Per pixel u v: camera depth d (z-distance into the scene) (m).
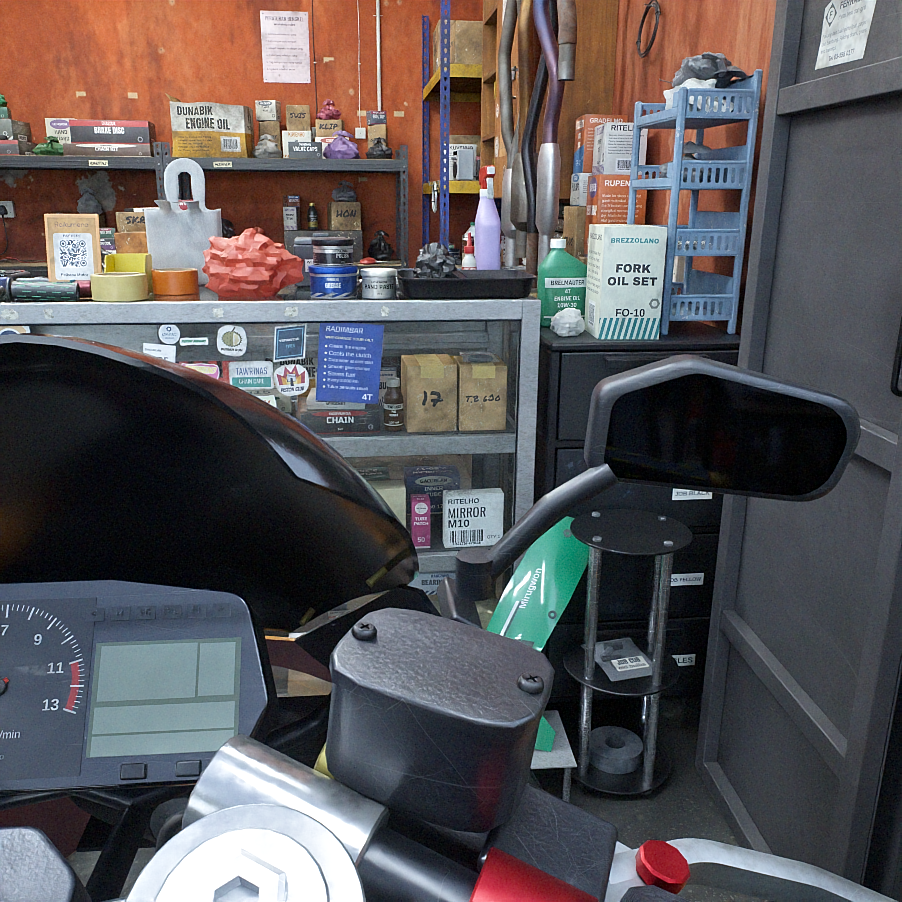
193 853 0.211
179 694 0.391
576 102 2.826
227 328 1.635
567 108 2.828
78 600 0.404
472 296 1.688
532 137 2.440
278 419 0.343
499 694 0.232
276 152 4.325
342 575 0.530
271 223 4.788
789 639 1.461
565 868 0.237
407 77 4.648
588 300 1.868
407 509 2.047
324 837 0.221
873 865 1.299
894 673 1.150
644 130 2.401
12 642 0.394
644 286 1.749
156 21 4.437
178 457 0.468
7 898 0.240
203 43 4.491
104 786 0.376
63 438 0.443
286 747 0.483
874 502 1.202
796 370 1.421
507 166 2.786
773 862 0.271
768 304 1.512
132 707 0.388
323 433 1.765
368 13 4.537
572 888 0.226
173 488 0.505
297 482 0.455
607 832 0.254
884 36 1.160
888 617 1.125
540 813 0.253
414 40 4.599
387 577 0.483
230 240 1.660
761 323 1.521
